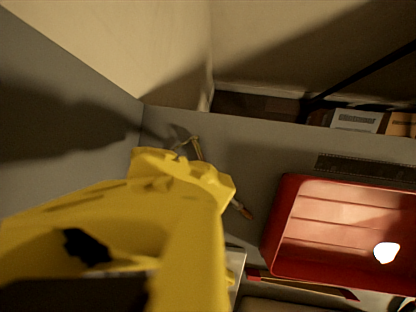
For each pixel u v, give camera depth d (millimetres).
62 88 96
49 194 103
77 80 104
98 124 130
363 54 562
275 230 179
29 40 76
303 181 153
